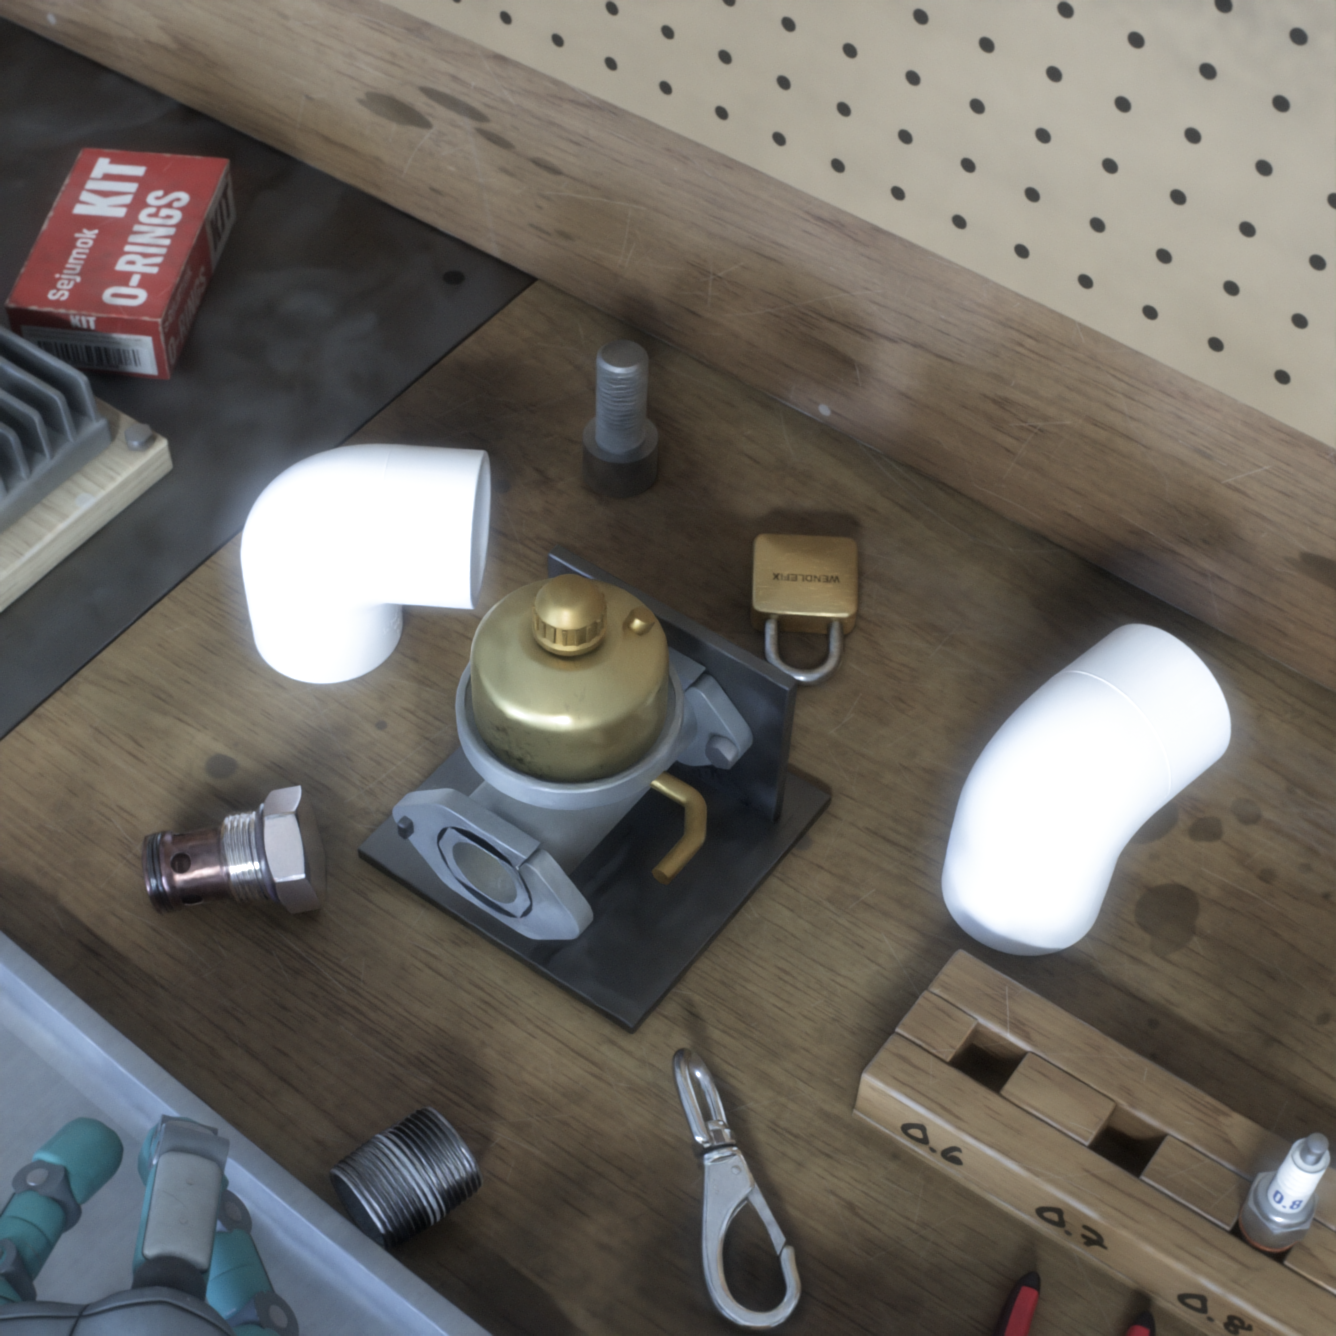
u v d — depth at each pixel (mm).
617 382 855
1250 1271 660
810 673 835
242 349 947
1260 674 849
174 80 1046
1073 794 716
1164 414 805
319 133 1004
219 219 973
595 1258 690
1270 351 727
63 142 1037
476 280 979
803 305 886
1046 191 742
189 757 809
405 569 779
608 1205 702
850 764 816
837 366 897
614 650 685
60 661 836
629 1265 689
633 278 938
